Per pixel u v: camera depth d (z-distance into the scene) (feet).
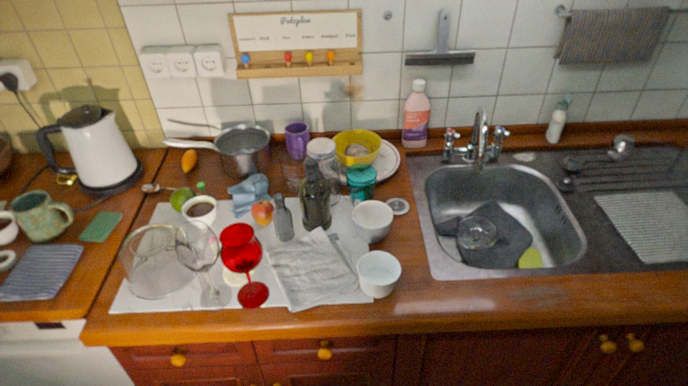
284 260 3.425
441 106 4.498
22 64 3.978
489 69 4.250
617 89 4.438
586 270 3.372
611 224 3.766
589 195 4.068
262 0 3.765
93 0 3.723
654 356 3.719
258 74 4.055
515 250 4.062
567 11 3.912
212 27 3.900
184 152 4.628
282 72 4.050
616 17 3.755
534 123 4.670
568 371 3.829
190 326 3.024
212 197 4.059
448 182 4.498
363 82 4.295
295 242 3.579
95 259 3.510
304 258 3.436
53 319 3.203
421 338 3.404
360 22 3.886
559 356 3.666
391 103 4.456
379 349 3.498
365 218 3.648
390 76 4.263
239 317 3.067
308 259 3.427
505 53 4.149
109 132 3.910
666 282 3.209
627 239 3.592
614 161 4.446
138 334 3.015
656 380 4.012
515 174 4.442
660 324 3.371
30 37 3.908
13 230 3.610
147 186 4.159
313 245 3.539
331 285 3.230
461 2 3.831
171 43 3.982
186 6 3.777
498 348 3.548
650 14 3.757
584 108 4.570
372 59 4.144
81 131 3.747
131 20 3.838
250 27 3.881
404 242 3.573
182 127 4.559
